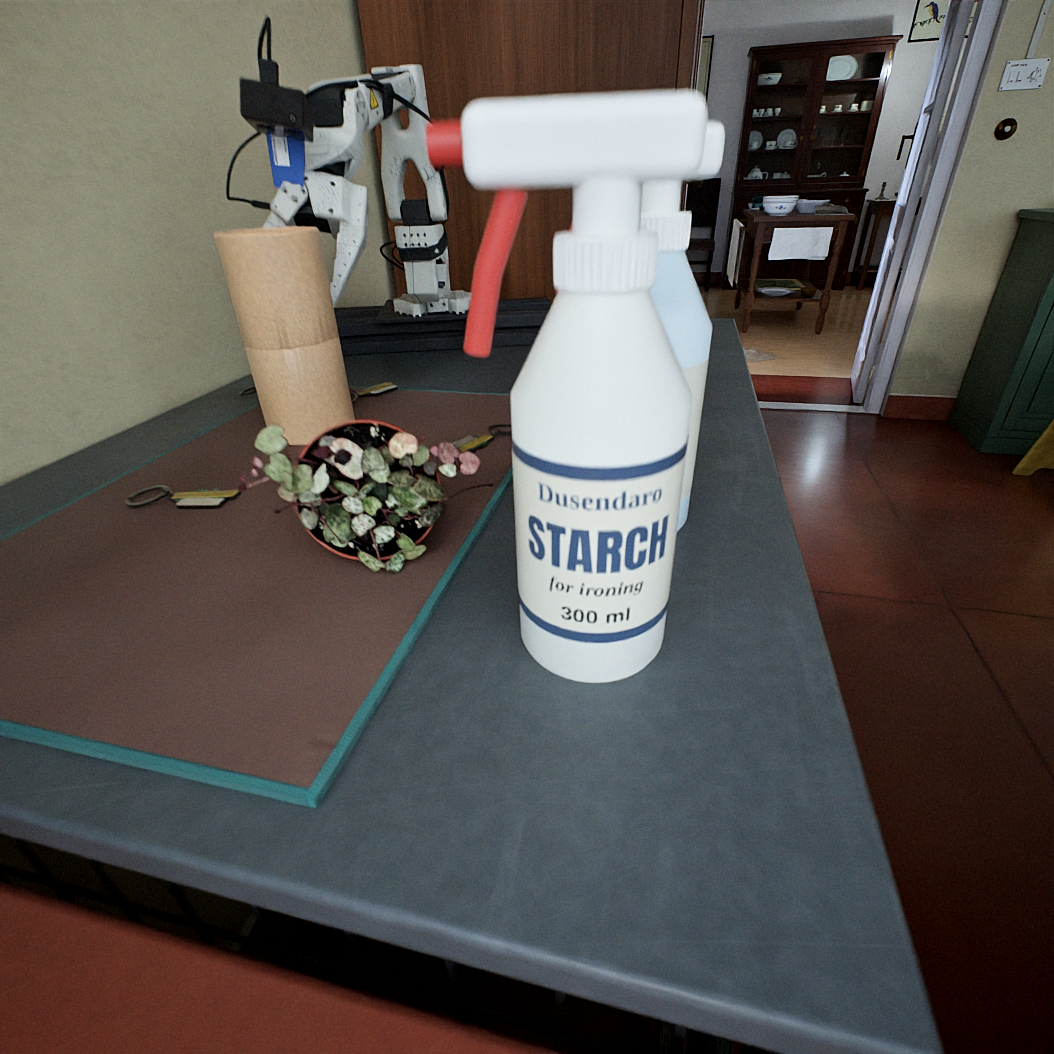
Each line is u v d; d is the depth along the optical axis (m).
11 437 0.469
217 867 0.191
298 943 0.905
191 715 0.240
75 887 0.262
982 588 1.611
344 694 0.247
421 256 0.679
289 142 0.444
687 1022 0.162
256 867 0.189
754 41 5.242
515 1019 0.216
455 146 0.177
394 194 0.659
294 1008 0.189
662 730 0.231
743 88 5.426
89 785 0.218
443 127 0.176
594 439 0.193
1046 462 2.128
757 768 0.215
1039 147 2.146
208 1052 0.180
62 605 0.308
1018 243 2.251
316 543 0.353
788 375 3.354
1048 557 1.727
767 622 0.284
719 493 0.401
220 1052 0.180
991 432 2.327
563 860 0.188
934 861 0.982
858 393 2.865
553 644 0.248
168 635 0.284
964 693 1.292
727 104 5.514
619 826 0.197
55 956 0.204
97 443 0.520
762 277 5.774
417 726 0.236
